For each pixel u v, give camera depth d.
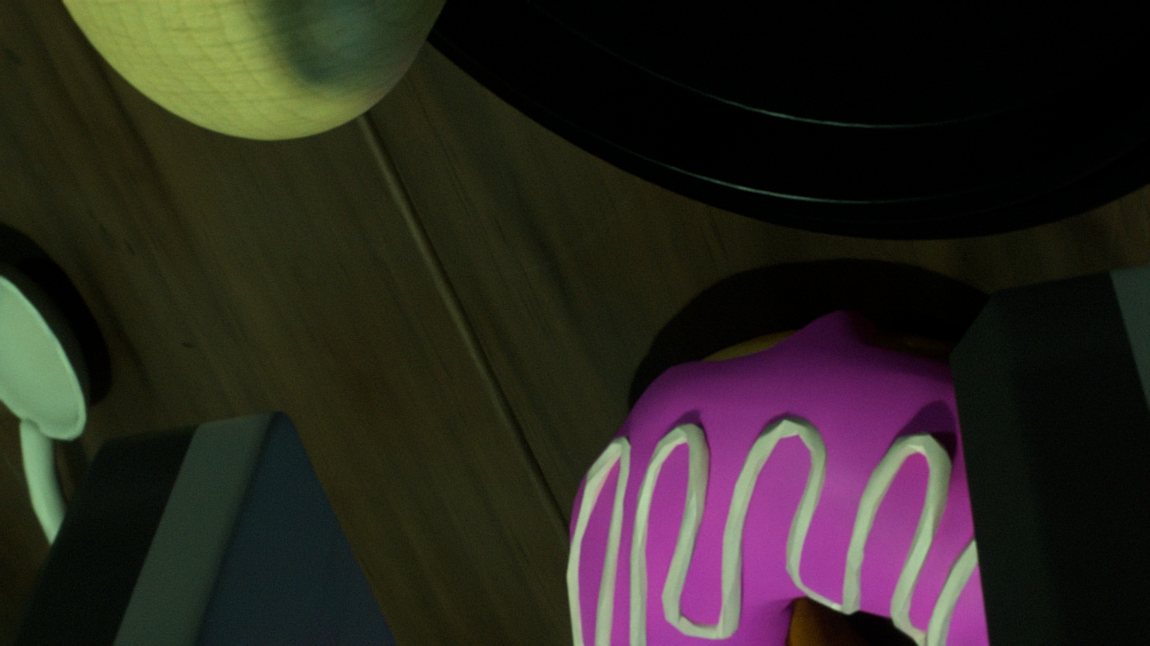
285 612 0.069
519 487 0.314
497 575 0.337
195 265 0.330
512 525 0.323
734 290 0.252
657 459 0.232
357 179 0.286
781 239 0.240
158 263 0.337
